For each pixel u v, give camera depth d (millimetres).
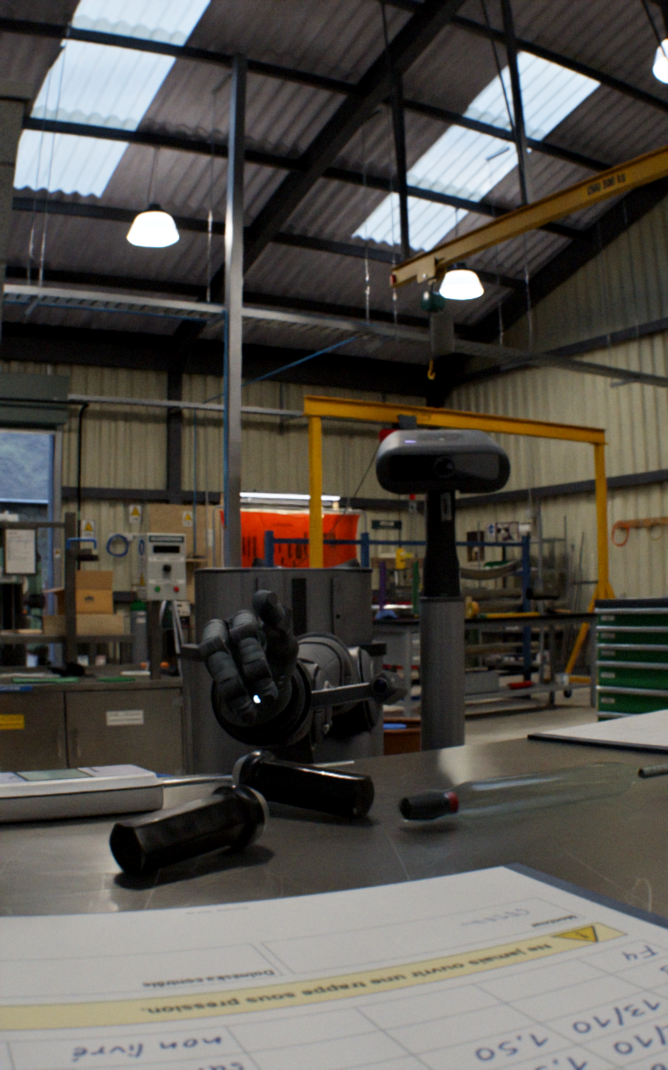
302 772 453
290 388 13417
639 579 11198
